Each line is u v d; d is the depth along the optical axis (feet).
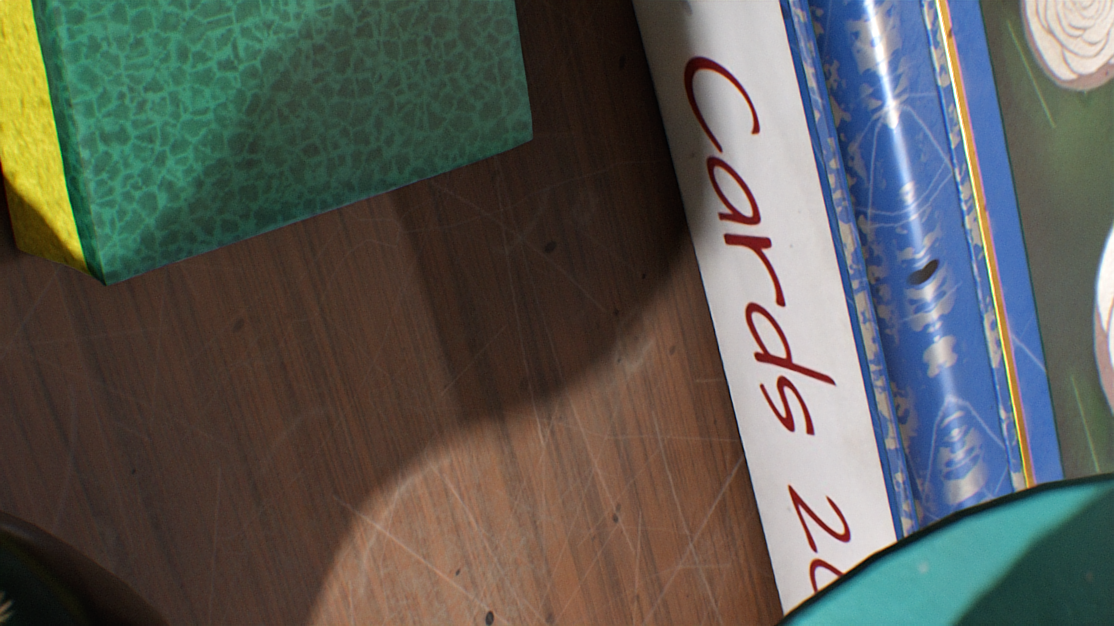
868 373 0.984
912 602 0.225
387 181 0.861
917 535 0.227
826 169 0.935
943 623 0.224
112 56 0.781
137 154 0.795
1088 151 0.956
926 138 0.899
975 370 0.945
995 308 0.940
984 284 0.934
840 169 0.935
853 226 0.945
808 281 0.986
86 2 0.771
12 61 0.804
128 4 0.781
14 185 0.836
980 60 0.905
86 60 0.776
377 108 0.851
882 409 0.982
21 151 0.823
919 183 0.903
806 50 0.912
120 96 0.786
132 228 0.801
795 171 0.957
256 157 0.824
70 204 0.800
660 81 1.003
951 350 0.935
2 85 0.817
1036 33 0.921
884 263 0.930
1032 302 0.955
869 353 0.971
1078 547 0.227
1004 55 0.912
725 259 1.027
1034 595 0.225
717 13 0.949
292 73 0.825
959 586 0.225
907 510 1.004
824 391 1.014
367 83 0.846
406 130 0.861
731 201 1.003
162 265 0.812
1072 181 0.954
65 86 0.776
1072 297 0.969
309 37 0.827
